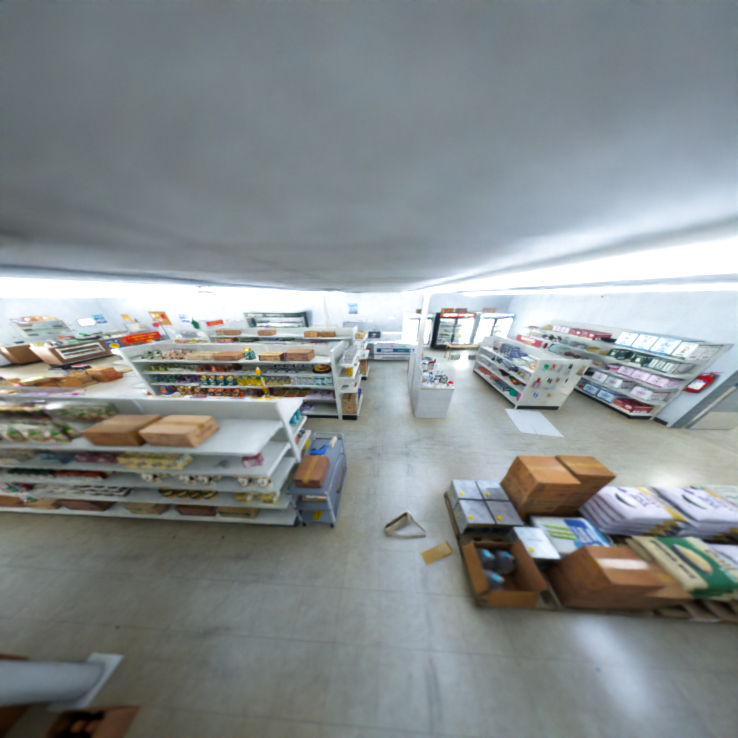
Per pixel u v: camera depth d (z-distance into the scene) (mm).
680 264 460
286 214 363
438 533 2096
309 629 1496
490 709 1204
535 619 1538
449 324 8490
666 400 3752
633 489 1983
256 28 111
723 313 3184
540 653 1392
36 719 1181
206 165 226
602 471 1766
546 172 242
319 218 382
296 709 1207
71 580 1760
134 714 1189
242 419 1779
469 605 1609
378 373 6427
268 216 372
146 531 2125
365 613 1570
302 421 2246
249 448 1440
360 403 4346
